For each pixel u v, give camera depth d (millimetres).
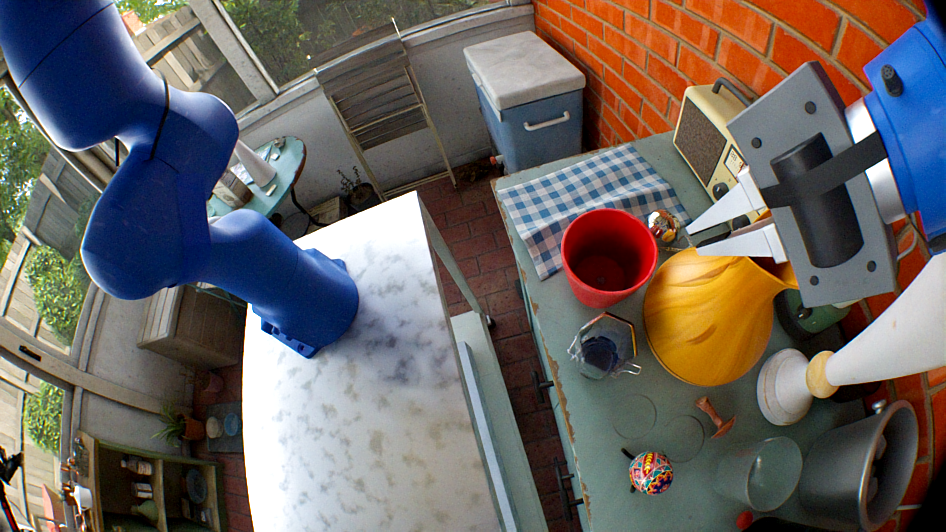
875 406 91
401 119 1415
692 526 193
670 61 501
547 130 978
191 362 1413
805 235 97
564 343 366
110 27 103
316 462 369
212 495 995
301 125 1424
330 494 338
